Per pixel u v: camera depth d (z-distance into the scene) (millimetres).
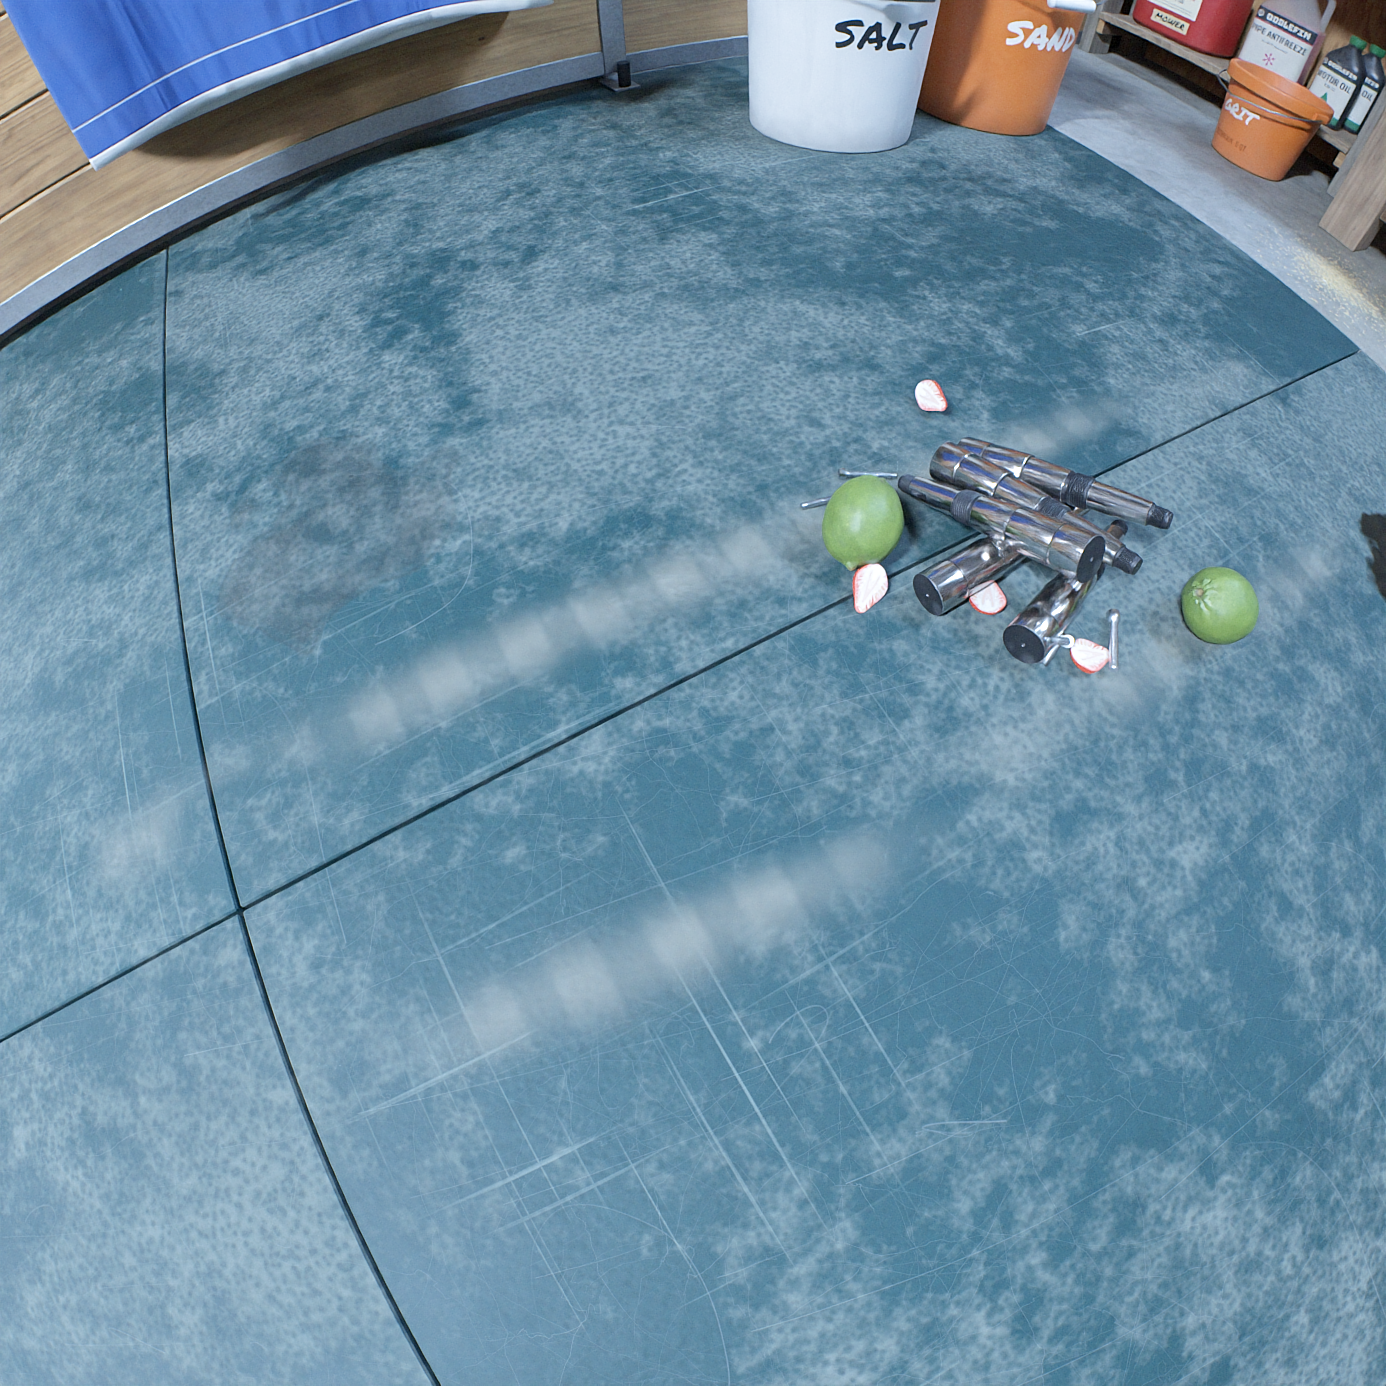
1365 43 717
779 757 463
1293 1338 280
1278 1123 346
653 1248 339
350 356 655
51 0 371
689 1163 360
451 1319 318
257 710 482
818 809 448
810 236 731
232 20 527
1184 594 479
